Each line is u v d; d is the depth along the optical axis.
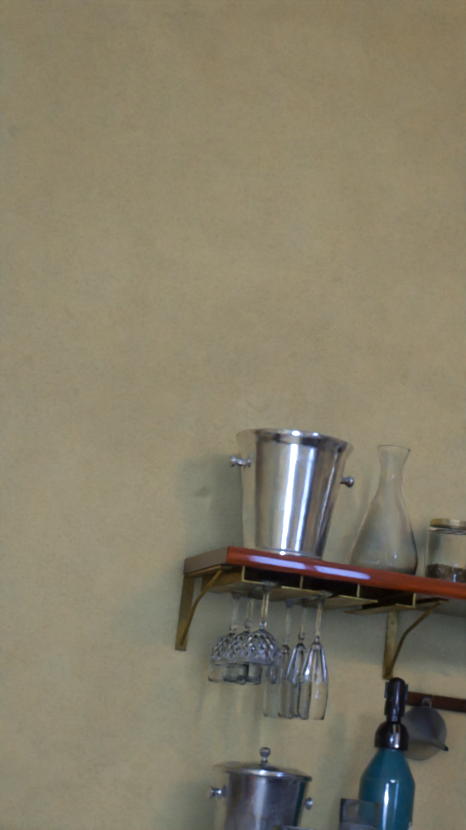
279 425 2.926
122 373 2.852
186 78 2.986
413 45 3.147
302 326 2.973
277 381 2.940
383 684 2.903
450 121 3.143
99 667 2.751
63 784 2.699
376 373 3.003
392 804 2.675
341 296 3.008
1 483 2.752
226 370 2.913
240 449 2.785
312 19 3.088
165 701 2.776
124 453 2.828
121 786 2.728
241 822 2.604
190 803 2.759
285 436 2.700
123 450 2.828
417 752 2.869
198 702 2.793
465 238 3.110
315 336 2.978
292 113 3.041
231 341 2.925
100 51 2.943
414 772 2.893
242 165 2.991
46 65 2.906
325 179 3.039
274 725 2.828
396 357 3.022
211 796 2.630
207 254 2.940
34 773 2.687
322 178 3.037
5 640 2.710
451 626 2.963
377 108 3.099
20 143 2.866
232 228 2.964
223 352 2.917
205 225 2.948
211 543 2.849
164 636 2.795
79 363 2.831
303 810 2.818
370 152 3.078
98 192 2.895
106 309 2.863
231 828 2.611
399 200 3.080
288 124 3.035
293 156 3.027
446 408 3.036
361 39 3.113
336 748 2.856
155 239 2.914
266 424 2.919
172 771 2.759
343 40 3.101
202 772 2.775
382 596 2.799
